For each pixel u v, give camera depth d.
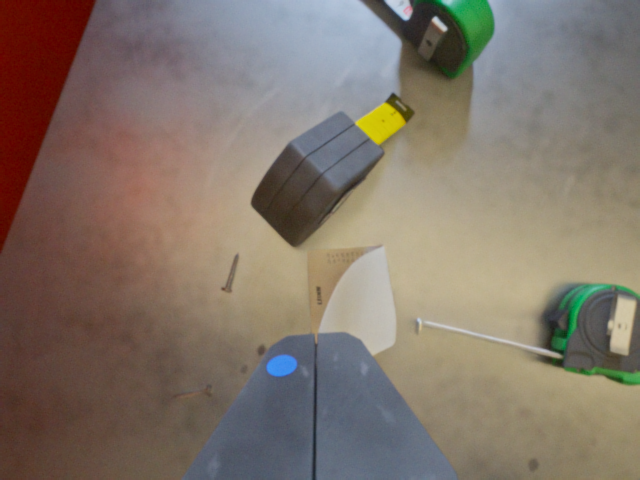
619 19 0.407
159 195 0.395
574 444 0.376
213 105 0.402
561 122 0.400
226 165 0.397
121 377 0.382
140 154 0.399
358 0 0.410
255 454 0.123
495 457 0.376
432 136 0.399
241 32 0.408
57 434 0.379
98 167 0.398
